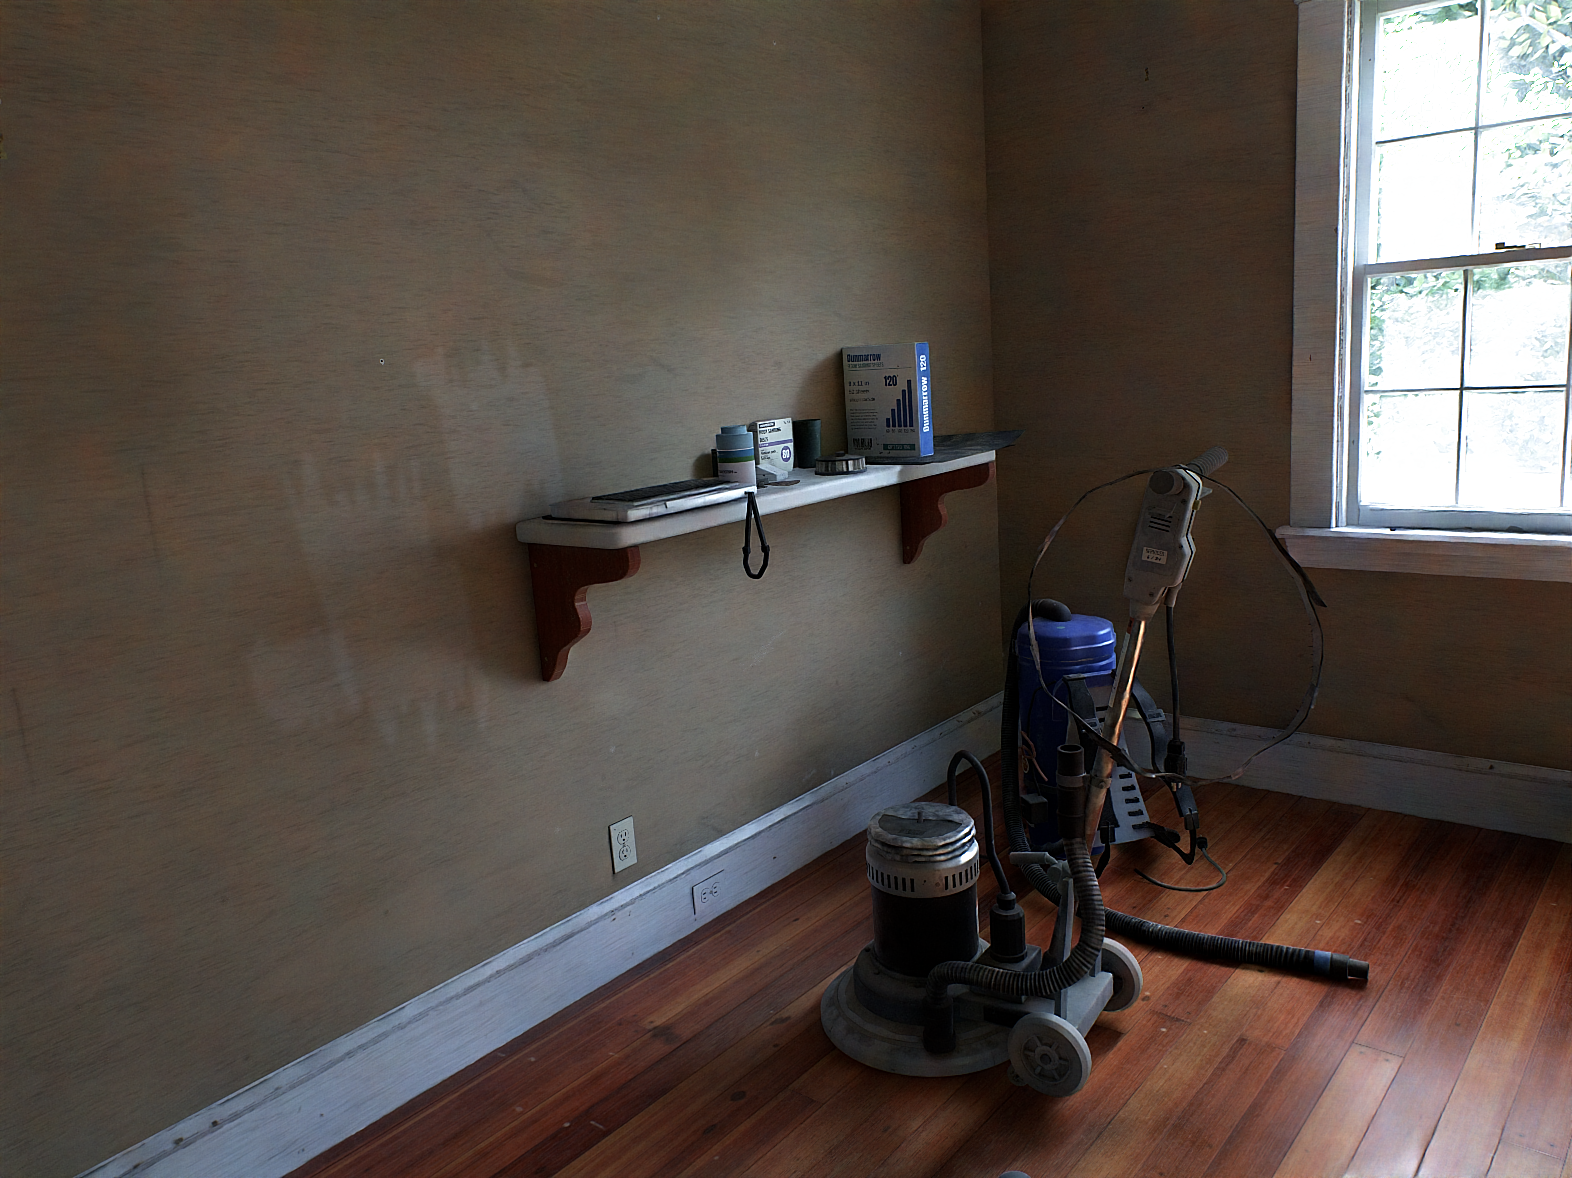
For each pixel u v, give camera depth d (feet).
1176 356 11.613
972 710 12.973
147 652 6.414
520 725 8.347
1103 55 11.501
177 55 6.326
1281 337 10.986
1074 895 7.449
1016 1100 7.362
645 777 9.314
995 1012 7.629
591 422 8.644
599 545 7.674
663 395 9.172
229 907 6.857
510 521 8.159
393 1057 7.674
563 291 8.368
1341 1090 7.261
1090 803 7.305
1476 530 10.411
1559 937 8.806
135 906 6.464
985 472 11.047
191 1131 6.714
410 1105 7.742
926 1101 7.411
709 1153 7.077
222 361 6.607
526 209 8.081
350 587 7.286
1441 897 9.492
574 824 8.791
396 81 7.289
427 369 7.586
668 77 8.984
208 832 6.734
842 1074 7.737
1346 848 10.443
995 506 13.121
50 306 5.953
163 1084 6.650
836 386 10.808
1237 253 11.084
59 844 6.157
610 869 9.099
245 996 6.969
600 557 7.827
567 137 8.303
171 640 6.504
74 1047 6.286
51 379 5.978
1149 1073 7.538
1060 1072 7.241
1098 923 7.170
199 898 6.723
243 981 6.953
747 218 9.753
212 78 6.468
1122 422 12.077
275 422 6.858
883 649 11.671
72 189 5.993
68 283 6.007
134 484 6.305
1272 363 11.077
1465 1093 7.167
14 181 5.803
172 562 6.479
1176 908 9.590
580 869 8.868
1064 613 10.468
